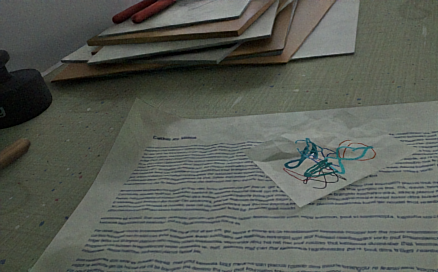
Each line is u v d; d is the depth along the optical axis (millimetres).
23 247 332
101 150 435
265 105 439
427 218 269
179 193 346
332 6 649
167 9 696
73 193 380
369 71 453
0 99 516
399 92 404
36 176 419
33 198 387
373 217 280
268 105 438
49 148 463
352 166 326
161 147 412
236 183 341
